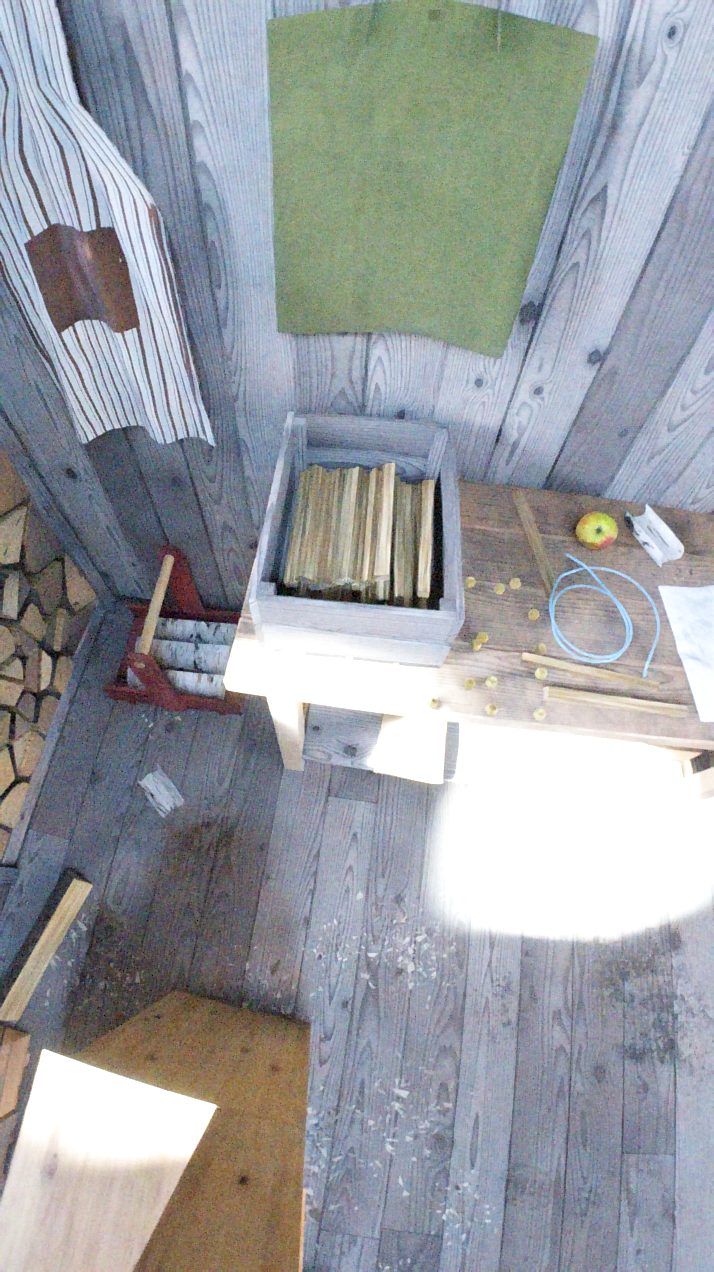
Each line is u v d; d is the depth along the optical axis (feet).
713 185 1.768
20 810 4.519
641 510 3.293
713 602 2.851
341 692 2.734
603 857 4.277
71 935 4.140
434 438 2.979
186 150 2.076
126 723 5.174
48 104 1.798
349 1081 3.507
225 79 1.816
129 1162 1.839
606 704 2.557
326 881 4.339
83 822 4.665
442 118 1.681
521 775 4.081
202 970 3.987
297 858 4.452
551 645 2.815
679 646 2.753
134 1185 1.789
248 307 2.729
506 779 4.073
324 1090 3.480
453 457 2.830
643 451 3.016
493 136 1.672
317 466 3.075
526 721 2.597
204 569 5.172
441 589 2.757
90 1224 1.700
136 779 4.873
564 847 4.354
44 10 1.521
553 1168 3.063
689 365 2.473
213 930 4.155
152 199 2.076
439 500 3.082
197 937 4.133
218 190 2.215
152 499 4.391
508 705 2.648
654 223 1.959
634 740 2.578
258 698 5.266
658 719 2.550
